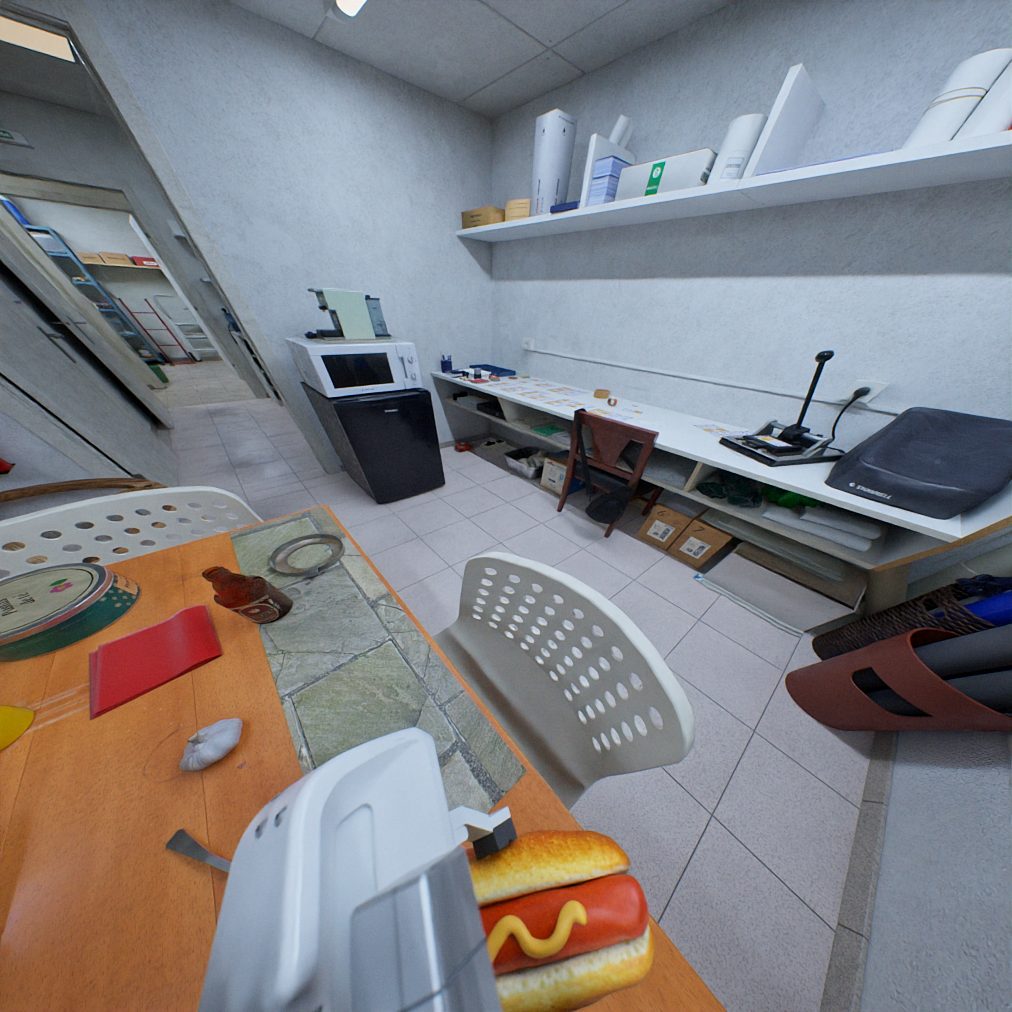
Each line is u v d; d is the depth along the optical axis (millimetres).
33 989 251
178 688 445
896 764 864
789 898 696
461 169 1562
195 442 2605
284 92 1123
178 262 2722
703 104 1016
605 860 143
